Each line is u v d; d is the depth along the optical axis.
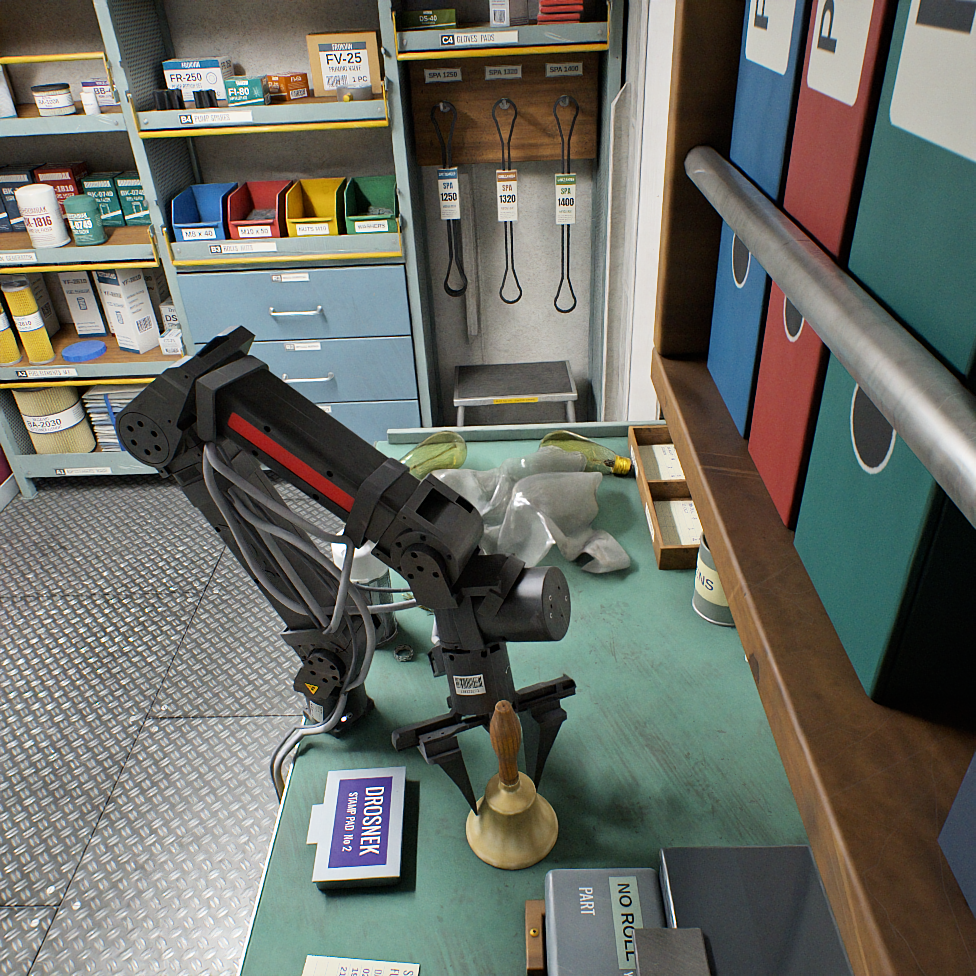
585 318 3.010
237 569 2.567
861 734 0.195
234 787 1.888
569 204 2.548
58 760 1.974
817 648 0.219
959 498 0.131
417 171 2.693
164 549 2.671
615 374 2.560
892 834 0.173
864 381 0.165
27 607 2.457
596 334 2.880
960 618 0.188
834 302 0.185
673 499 1.152
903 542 0.182
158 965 1.557
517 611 0.660
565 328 3.032
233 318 2.562
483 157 2.569
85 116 2.260
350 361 2.638
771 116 0.264
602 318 2.568
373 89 2.412
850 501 0.211
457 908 0.679
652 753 0.800
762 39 0.270
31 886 1.703
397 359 2.632
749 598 0.238
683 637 0.931
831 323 0.182
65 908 1.660
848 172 0.205
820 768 0.188
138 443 0.680
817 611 0.231
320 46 2.346
